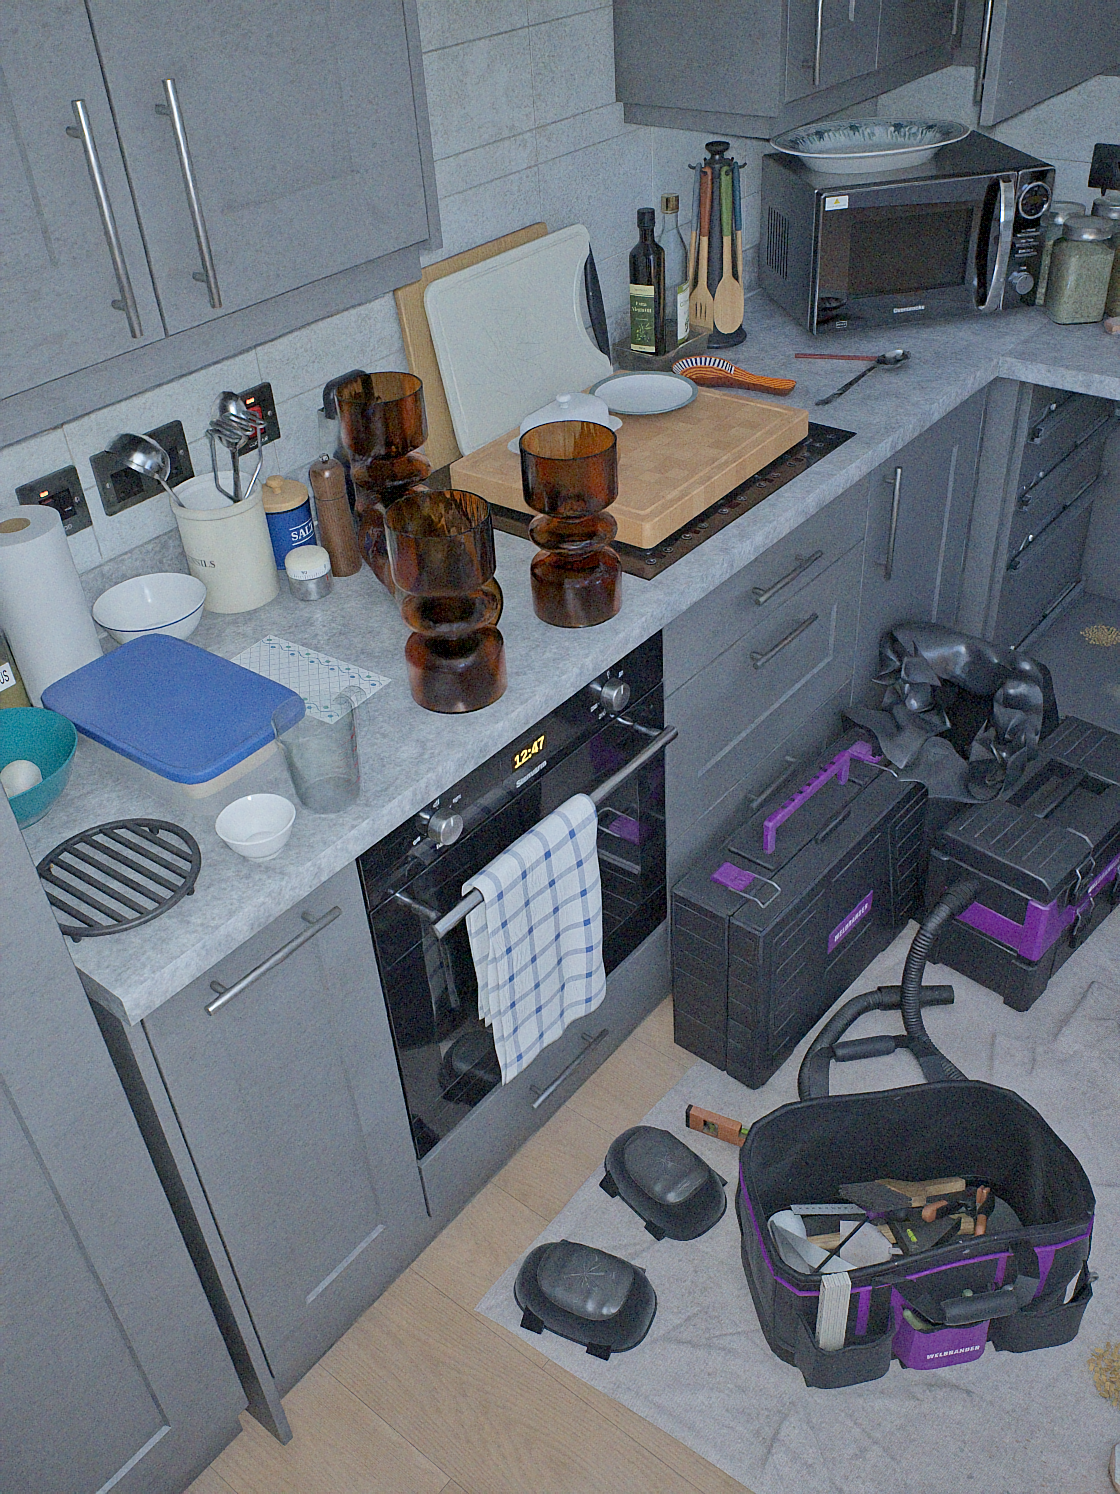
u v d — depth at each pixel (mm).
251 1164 1541
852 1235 1940
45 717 1539
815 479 2077
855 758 2334
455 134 2021
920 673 2434
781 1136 1921
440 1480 1769
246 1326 1646
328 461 1836
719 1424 1802
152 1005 1299
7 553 1547
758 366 2474
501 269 2156
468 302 2115
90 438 1710
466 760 1569
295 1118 1589
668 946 2243
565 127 2205
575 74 2181
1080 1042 2279
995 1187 2043
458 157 2041
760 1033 2144
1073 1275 1814
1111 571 3111
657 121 2271
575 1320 1891
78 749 1601
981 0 2444
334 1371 1899
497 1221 2080
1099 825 2278
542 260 2223
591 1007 1905
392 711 1628
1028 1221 1986
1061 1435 1768
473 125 2043
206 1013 1391
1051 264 2550
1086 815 2298
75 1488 1502
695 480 1982
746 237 2741
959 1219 1964
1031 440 2558
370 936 1570
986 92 1956
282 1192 1620
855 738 2388
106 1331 1451
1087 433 2829
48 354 1280
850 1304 1734
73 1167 1315
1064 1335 1789
